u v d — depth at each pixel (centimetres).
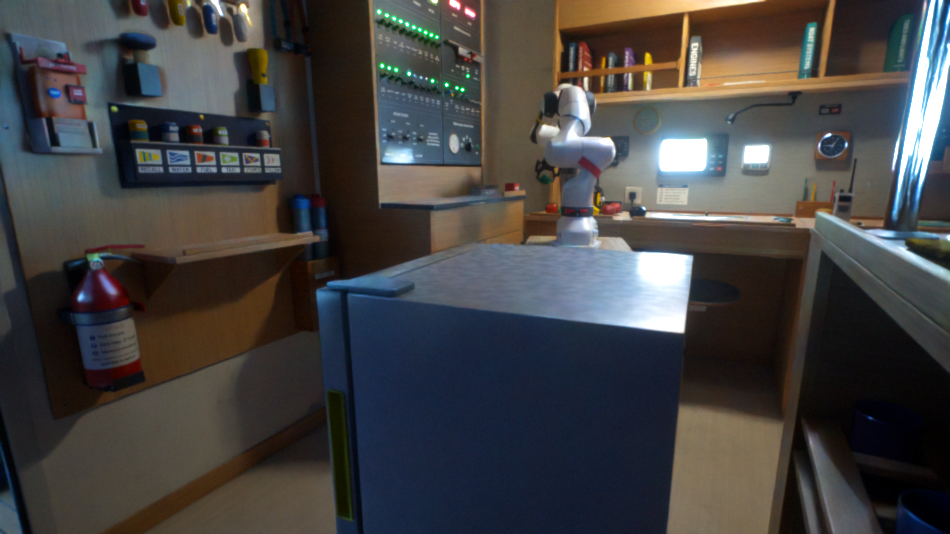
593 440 51.6
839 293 65.4
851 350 66.0
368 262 179.1
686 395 220.8
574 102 177.6
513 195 218.6
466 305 55.4
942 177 197.4
